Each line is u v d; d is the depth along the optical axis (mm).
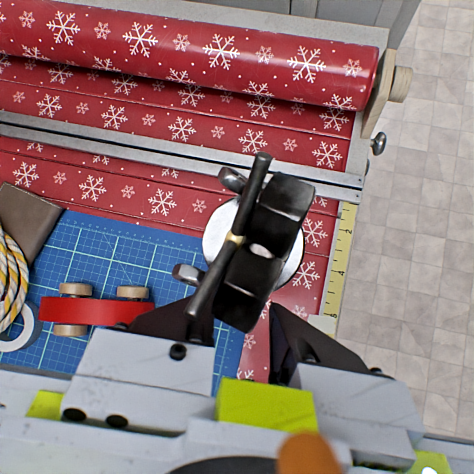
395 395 140
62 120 528
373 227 1365
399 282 1321
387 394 140
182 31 437
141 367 126
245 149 499
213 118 511
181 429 114
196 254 474
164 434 115
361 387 140
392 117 1440
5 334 471
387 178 1396
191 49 436
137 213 493
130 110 523
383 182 1394
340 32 522
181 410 115
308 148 492
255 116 507
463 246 1328
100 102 529
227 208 271
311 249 467
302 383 135
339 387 137
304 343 166
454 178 1377
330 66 417
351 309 1315
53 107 533
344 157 486
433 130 1418
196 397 120
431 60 1473
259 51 426
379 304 1312
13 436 100
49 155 519
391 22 1266
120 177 505
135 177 503
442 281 1311
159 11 551
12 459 105
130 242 484
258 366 445
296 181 173
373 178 1400
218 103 515
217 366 446
